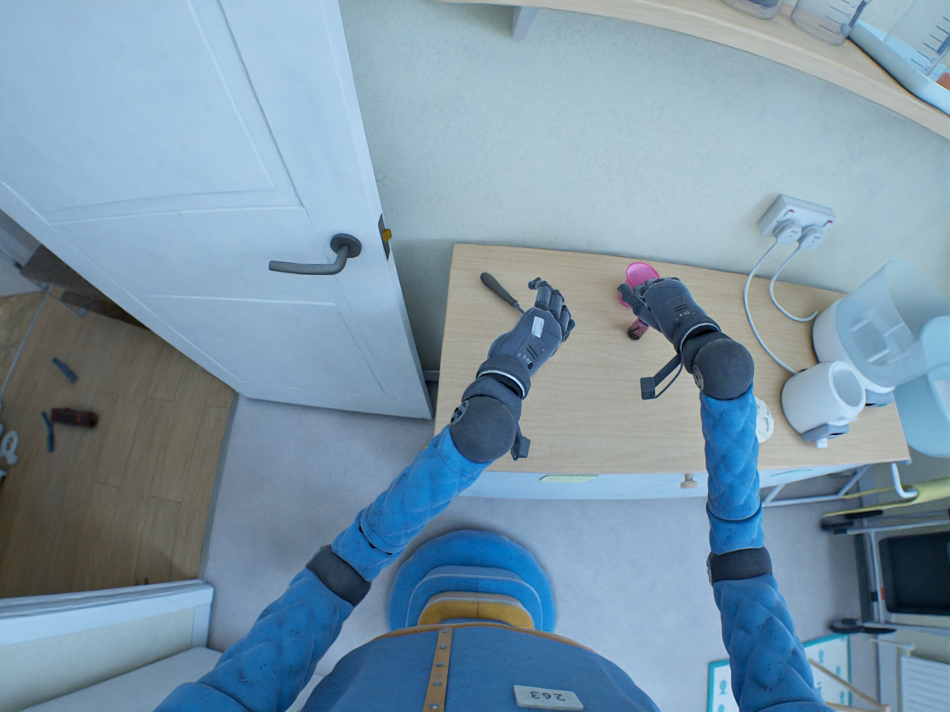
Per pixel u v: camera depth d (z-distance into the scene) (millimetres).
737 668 297
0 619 420
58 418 1332
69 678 543
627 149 567
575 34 404
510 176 645
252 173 443
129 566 1174
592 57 431
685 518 1370
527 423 635
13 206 450
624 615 1219
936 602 839
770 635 295
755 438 392
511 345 455
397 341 888
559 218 733
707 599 1234
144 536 1233
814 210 581
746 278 791
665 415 647
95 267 644
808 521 1351
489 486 960
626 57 424
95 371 1520
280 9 255
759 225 662
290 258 616
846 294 799
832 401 541
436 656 387
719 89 440
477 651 399
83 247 577
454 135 569
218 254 608
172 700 201
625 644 1173
